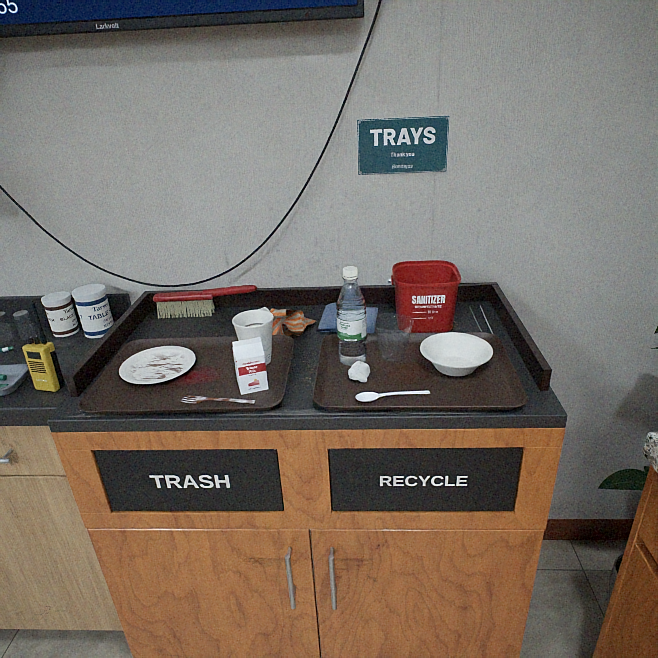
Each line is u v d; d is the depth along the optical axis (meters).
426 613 1.243
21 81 1.255
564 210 1.339
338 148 1.294
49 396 1.178
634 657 1.084
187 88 1.246
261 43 1.196
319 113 1.259
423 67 1.204
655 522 0.995
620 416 1.619
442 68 1.203
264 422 1.005
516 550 1.134
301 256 1.426
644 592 1.040
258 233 1.402
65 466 1.080
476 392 1.039
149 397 1.076
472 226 1.368
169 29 1.191
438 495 1.076
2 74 1.250
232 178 1.338
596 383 1.569
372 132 1.270
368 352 1.201
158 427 1.022
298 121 1.269
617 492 1.759
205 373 1.151
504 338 1.240
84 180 1.357
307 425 1.004
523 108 1.234
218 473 1.075
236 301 1.464
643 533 1.039
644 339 1.495
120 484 1.101
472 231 1.374
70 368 1.286
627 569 1.106
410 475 1.055
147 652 1.364
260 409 1.004
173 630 1.316
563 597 1.670
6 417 1.155
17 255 1.462
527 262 1.406
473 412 0.988
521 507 1.076
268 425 1.008
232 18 1.105
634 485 1.377
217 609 1.271
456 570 1.171
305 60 1.208
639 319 1.468
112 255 1.449
